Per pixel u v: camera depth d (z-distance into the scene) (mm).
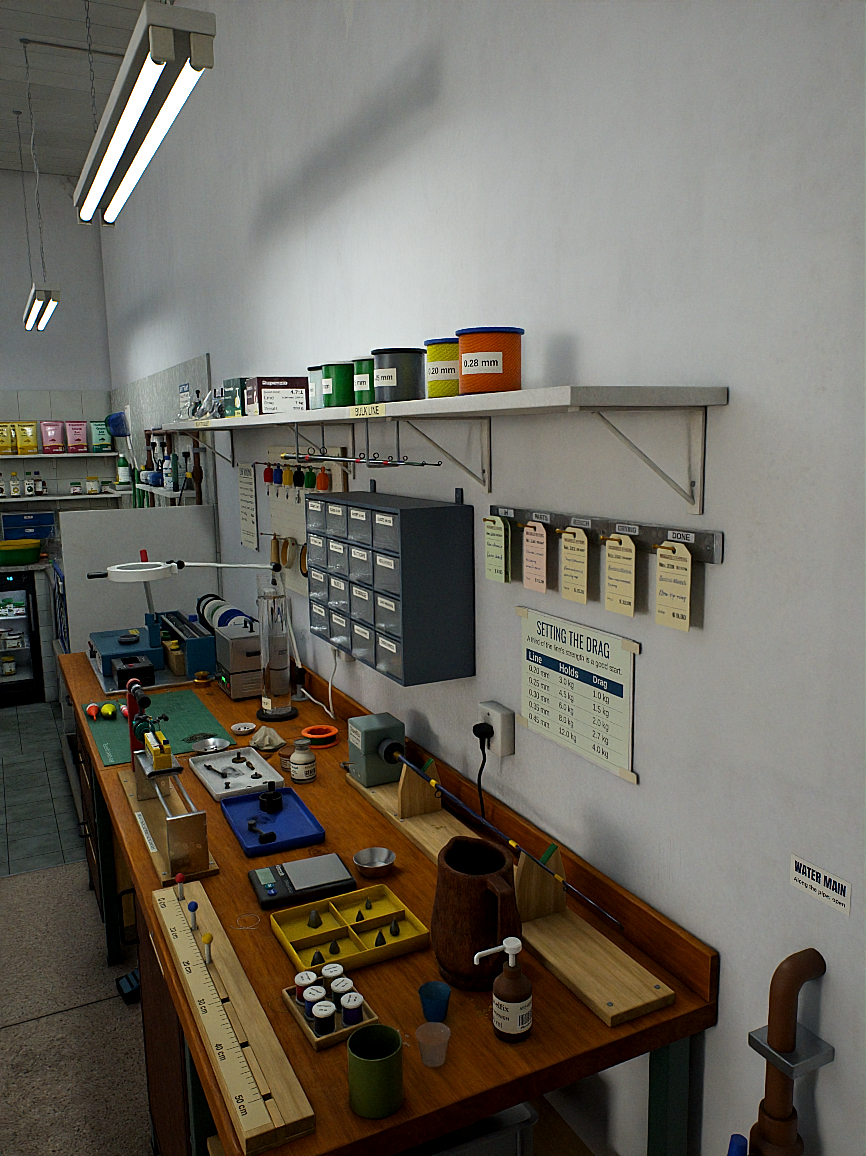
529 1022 1148
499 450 1619
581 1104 1562
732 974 1196
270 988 1265
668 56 1155
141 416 5096
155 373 4580
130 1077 2370
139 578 2326
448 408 1271
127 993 2664
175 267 3984
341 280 2231
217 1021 1158
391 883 1554
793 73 987
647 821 1330
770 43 1011
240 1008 1184
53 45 3956
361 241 2098
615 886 1391
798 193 995
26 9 3631
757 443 1078
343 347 2258
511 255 1528
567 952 1308
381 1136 1006
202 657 2882
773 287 1037
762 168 1036
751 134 1046
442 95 1694
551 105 1389
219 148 3150
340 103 2139
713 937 1223
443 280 1754
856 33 915
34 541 5799
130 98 1619
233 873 1600
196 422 2762
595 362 1346
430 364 1468
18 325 5924
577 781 1486
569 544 1398
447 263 1733
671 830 1283
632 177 1237
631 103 1226
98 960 2904
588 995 1208
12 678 5827
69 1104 2277
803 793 1062
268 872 1559
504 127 1513
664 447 1226
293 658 2851
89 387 6168
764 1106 1077
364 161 2043
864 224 925
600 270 1317
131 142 1940
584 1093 1550
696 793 1229
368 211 2047
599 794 1434
